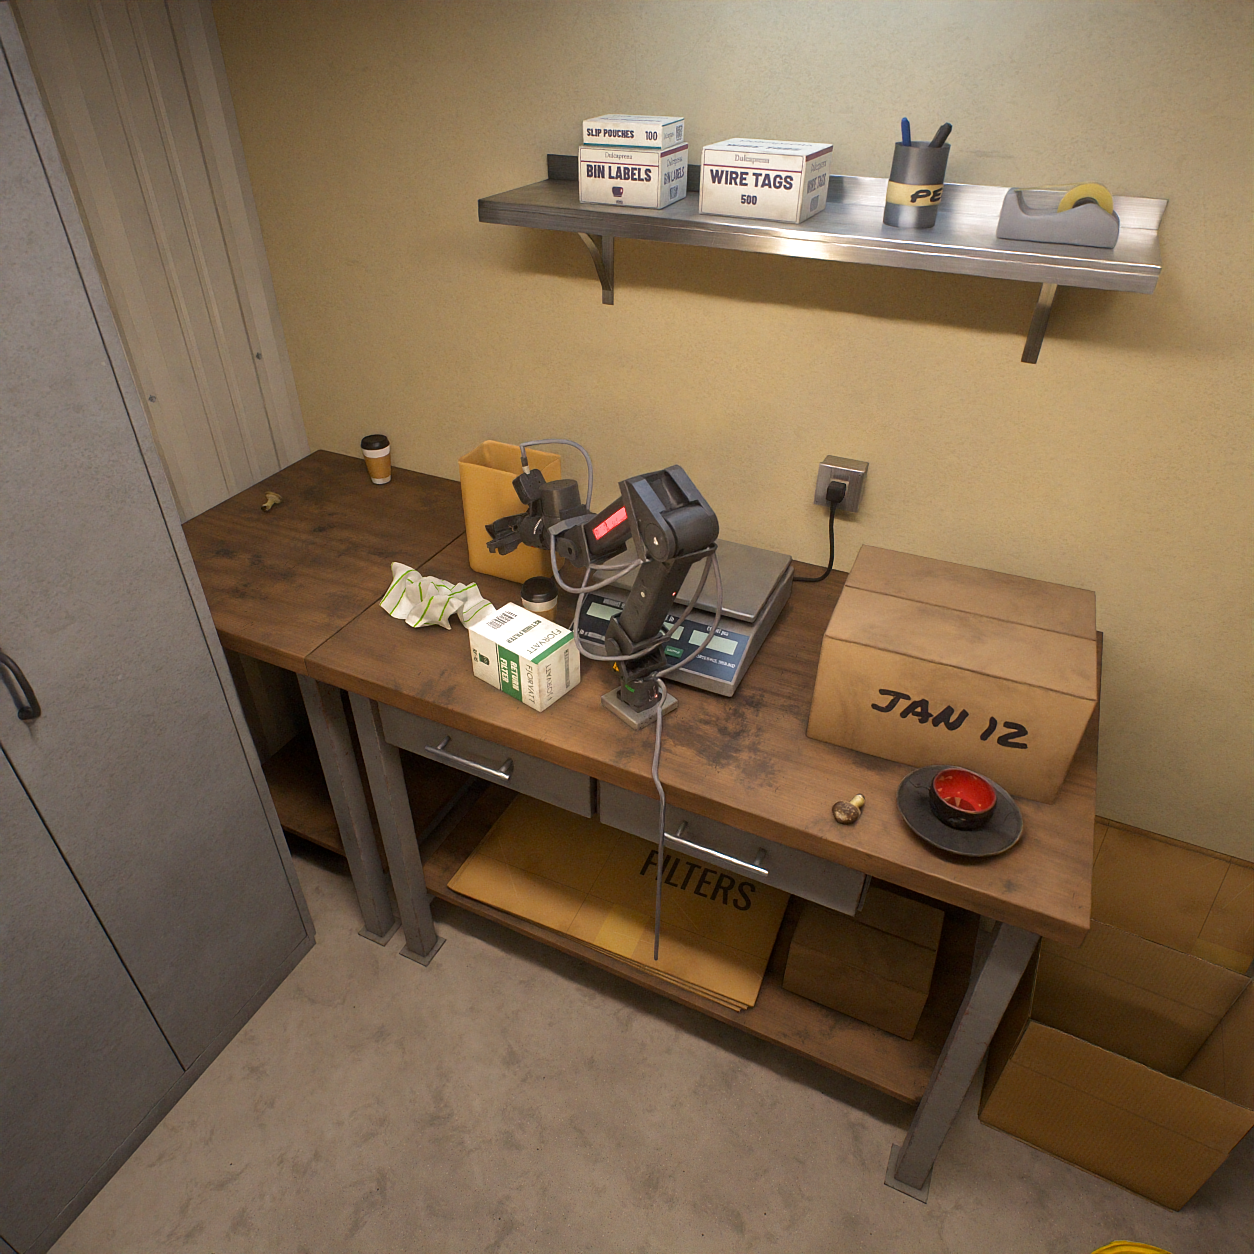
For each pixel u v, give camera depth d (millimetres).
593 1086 1804
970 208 1325
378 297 1901
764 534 1793
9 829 1276
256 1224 1598
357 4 1577
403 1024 1913
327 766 1765
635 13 1388
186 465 1940
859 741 1317
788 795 1255
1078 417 1419
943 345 1450
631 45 1415
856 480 1588
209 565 1763
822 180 1304
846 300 1479
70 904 1406
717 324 1600
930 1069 1635
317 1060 1847
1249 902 1711
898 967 1631
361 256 1863
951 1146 1712
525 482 1411
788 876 1333
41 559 1216
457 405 1964
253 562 1773
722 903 1907
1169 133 1183
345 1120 1748
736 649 1425
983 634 1238
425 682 1461
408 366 1966
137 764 1456
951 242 1169
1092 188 1130
